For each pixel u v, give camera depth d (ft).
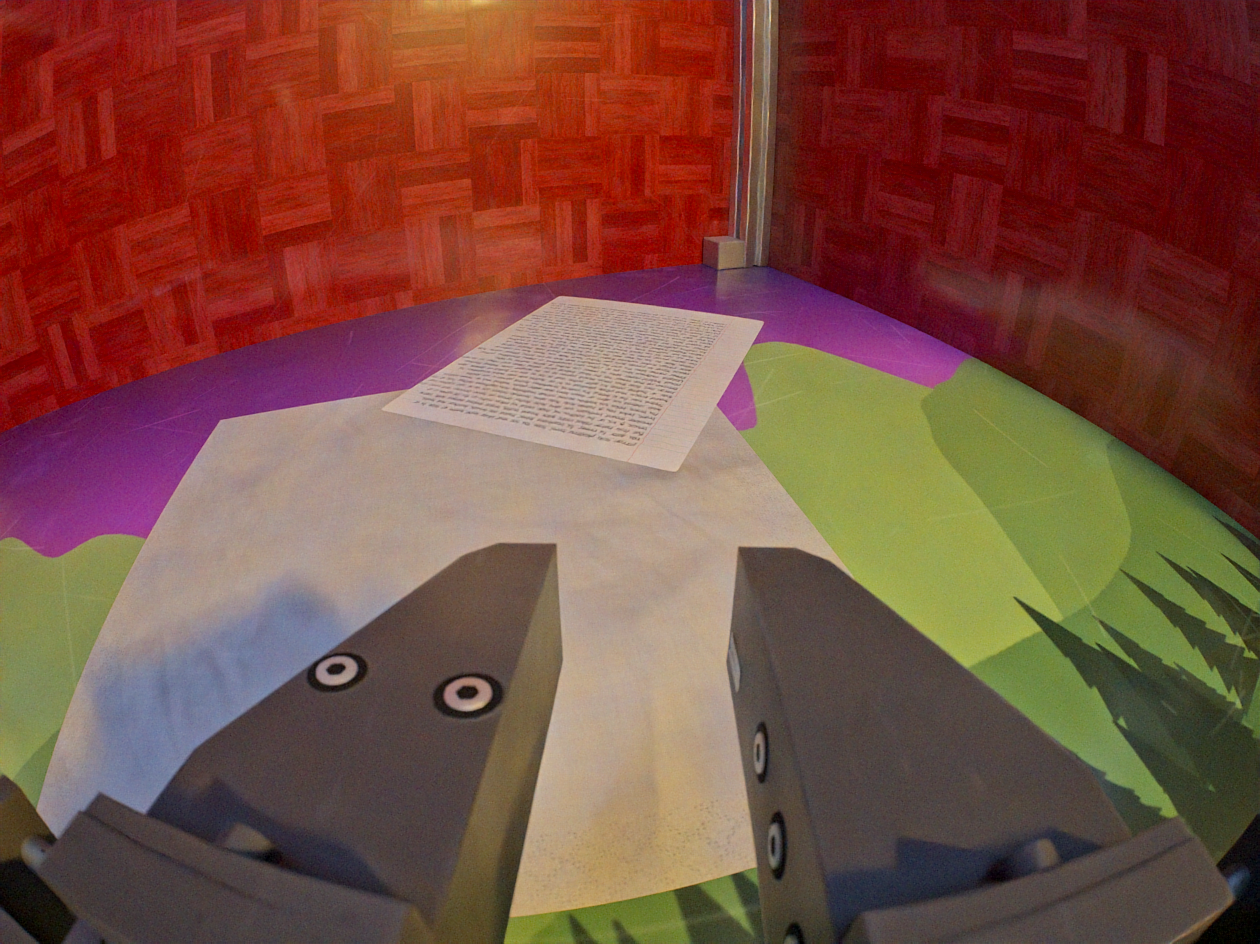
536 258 2.110
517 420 1.243
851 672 0.217
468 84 1.663
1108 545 0.863
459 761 0.174
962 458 1.124
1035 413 1.314
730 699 0.668
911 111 1.515
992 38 1.134
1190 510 0.933
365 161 1.651
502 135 1.813
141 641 0.677
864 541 0.912
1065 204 1.167
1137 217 0.978
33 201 1.068
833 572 0.296
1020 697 0.624
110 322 1.439
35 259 1.166
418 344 1.655
